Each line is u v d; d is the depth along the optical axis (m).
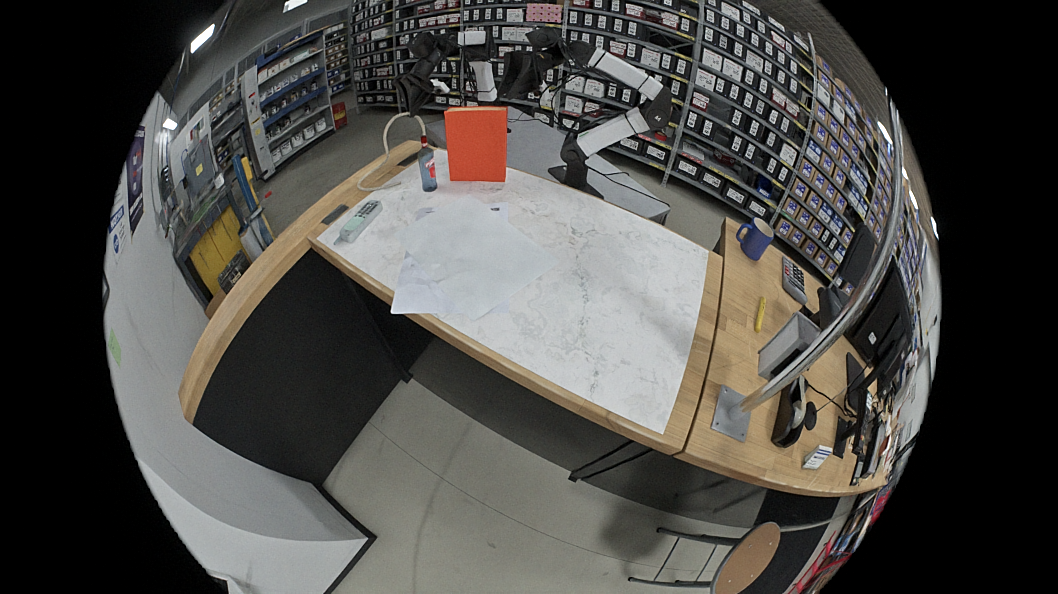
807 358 0.254
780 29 0.531
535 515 1.080
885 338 0.228
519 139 1.074
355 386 1.111
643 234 0.688
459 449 1.253
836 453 0.294
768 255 0.697
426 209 0.707
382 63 2.902
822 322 0.394
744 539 0.437
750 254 0.666
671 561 0.860
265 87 1.937
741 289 0.607
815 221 1.713
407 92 0.606
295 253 0.648
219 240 1.184
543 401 0.685
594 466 0.887
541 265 0.612
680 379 0.474
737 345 0.516
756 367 0.484
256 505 0.371
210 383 0.419
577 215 0.712
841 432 0.327
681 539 0.937
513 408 0.845
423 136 0.638
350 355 1.023
